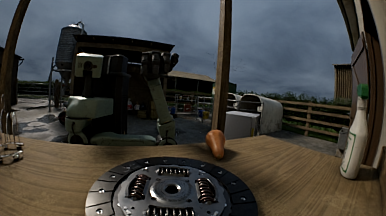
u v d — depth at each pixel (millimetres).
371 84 733
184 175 247
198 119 5668
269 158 388
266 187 240
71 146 292
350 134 228
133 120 4661
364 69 858
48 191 113
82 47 4093
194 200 179
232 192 209
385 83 250
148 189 190
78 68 414
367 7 415
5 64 310
